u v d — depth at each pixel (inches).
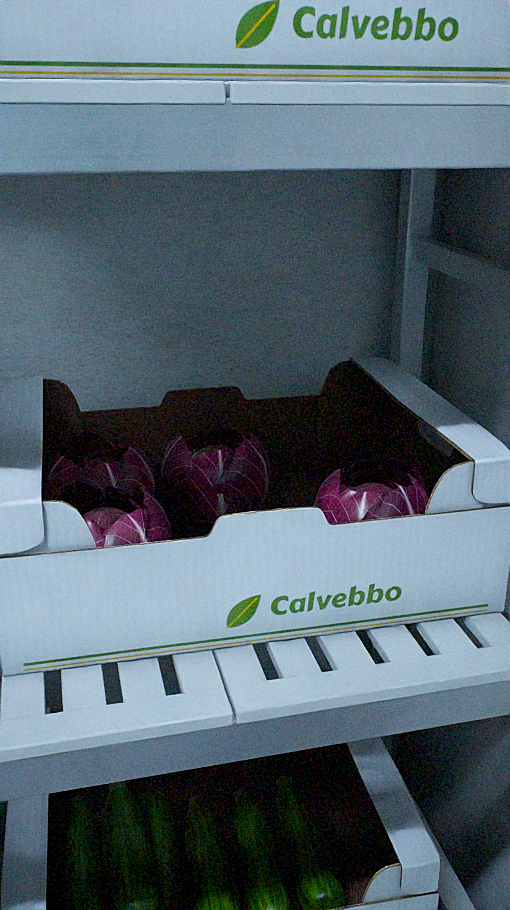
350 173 37.93
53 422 34.09
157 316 38.18
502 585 27.56
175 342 38.81
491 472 25.93
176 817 40.26
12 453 26.08
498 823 39.47
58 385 33.63
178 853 38.33
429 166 19.19
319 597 26.10
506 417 35.55
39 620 24.27
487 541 26.79
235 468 30.95
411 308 38.21
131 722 22.98
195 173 36.34
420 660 25.59
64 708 23.52
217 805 40.96
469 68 21.34
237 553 25.03
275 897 34.33
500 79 21.62
